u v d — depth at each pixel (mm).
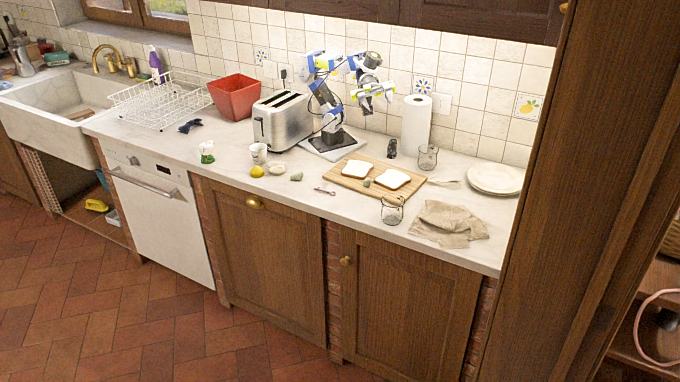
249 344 2189
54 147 2361
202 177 1877
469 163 1822
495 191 1609
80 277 2573
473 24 1289
